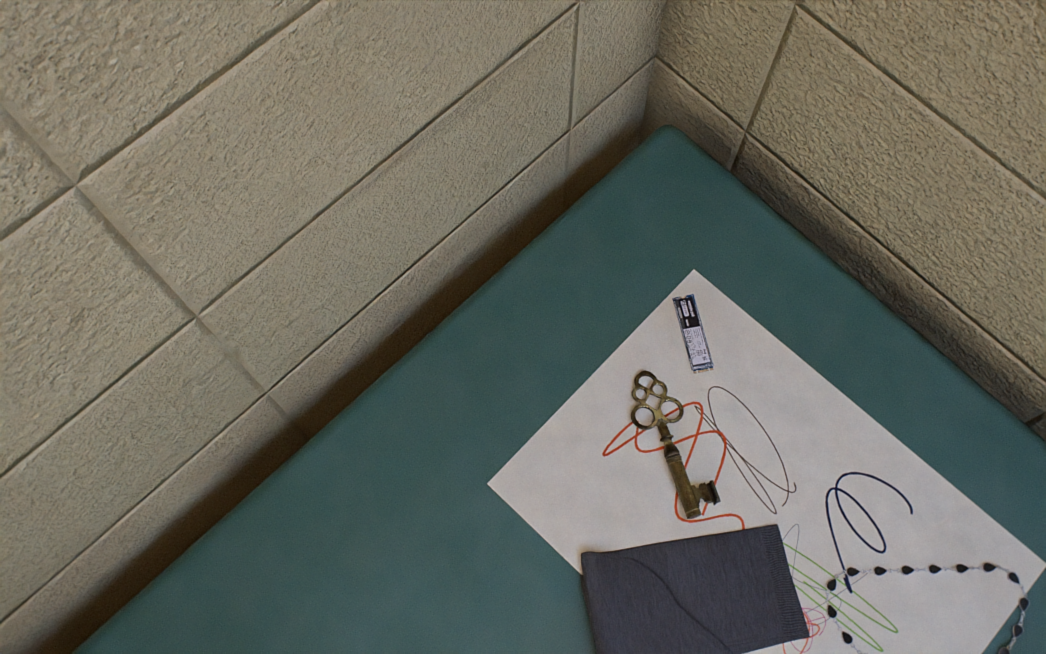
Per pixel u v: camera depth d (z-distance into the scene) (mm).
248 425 929
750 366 934
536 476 895
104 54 477
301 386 958
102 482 790
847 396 925
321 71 618
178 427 822
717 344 941
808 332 947
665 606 848
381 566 866
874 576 867
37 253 542
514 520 881
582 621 852
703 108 1039
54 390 648
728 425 913
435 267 999
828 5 790
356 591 859
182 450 860
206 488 962
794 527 881
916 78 772
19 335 581
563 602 857
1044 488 896
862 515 886
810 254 975
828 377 931
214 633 845
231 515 883
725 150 1064
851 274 1046
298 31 574
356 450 902
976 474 900
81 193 534
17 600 827
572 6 813
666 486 893
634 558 867
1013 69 694
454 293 1097
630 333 944
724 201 995
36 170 498
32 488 716
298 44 582
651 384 927
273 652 841
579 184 1153
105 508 828
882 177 891
